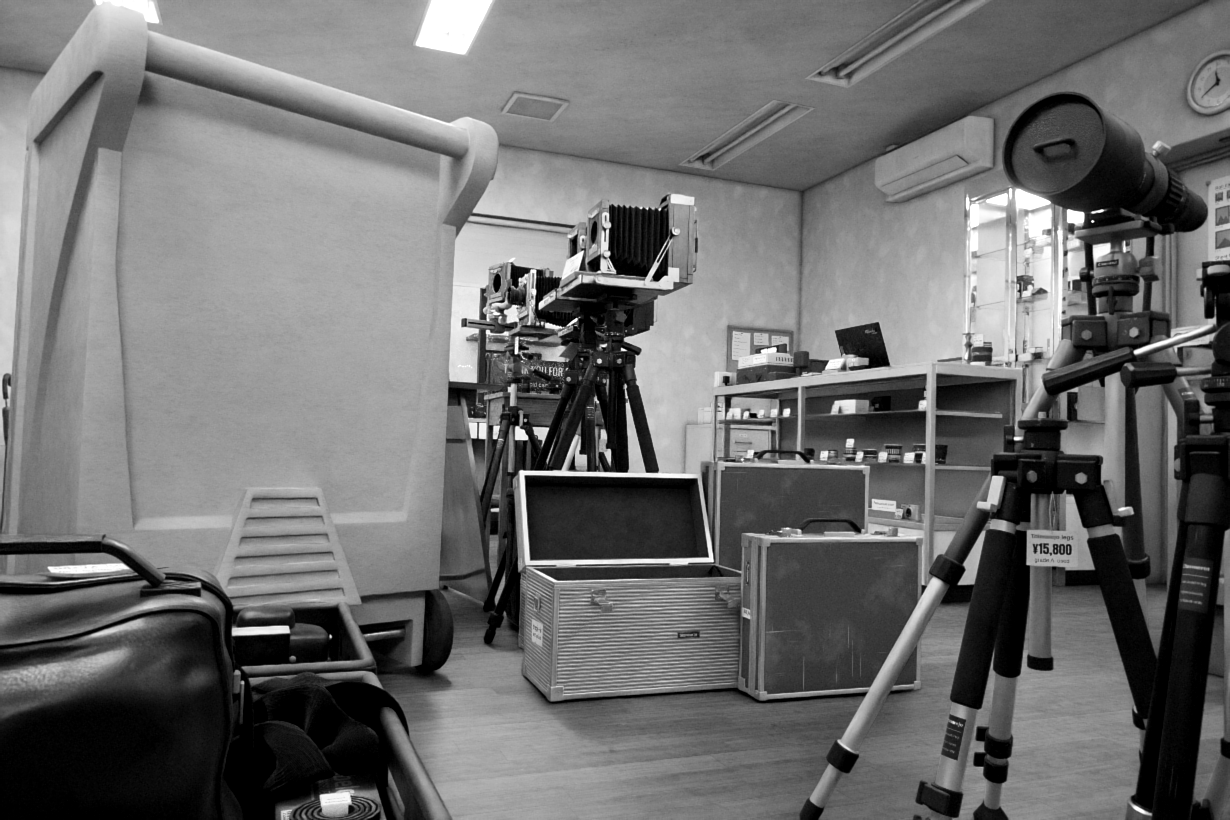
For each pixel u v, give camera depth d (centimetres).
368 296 198.4
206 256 175.2
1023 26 415.3
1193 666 82.9
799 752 162.7
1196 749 81.7
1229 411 89.0
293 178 186.8
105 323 161.6
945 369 340.7
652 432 632.4
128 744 55.5
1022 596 124.3
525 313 355.9
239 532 176.8
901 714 189.0
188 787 56.8
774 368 464.6
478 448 586.7
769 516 237.6
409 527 203.4
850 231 623.9
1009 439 119.1
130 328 166.3
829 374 399.8
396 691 195.3
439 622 207.4
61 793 54.0
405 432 204.8
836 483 244.3
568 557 223.9
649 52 453.6
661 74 479.5
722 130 559.5
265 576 179.7
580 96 512.5
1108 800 143.8
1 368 491.3
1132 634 108.7
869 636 203.5
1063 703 201.5
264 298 182.9
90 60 153.3
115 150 162.4
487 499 362.4
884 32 430.4
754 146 586.7
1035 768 157.9
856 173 620.3
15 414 191.4
